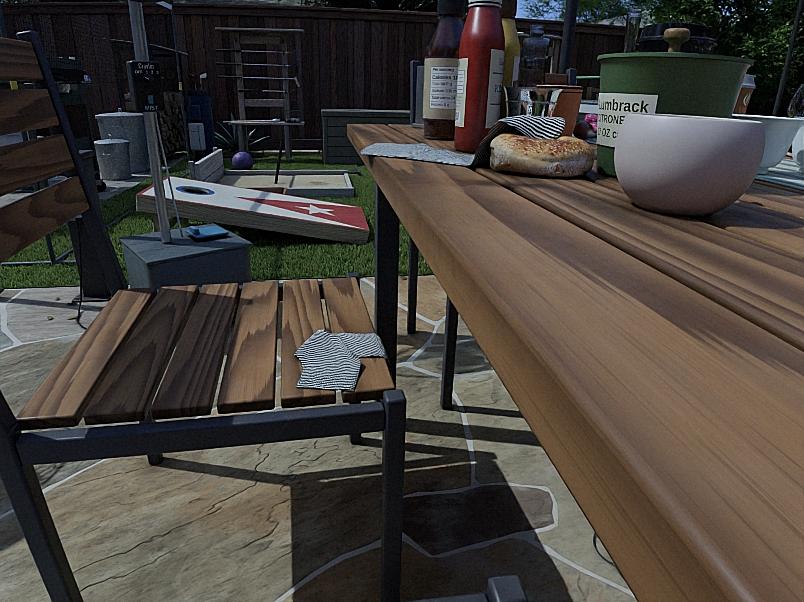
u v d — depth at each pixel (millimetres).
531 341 152
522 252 234
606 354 144
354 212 3153
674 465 100
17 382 1443
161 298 937
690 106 404
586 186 414
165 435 602
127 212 3320
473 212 310
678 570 87
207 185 3035
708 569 80
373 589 875
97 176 4067
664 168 299
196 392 651
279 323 1871
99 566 892
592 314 170
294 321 860
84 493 1056
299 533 985
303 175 4775
